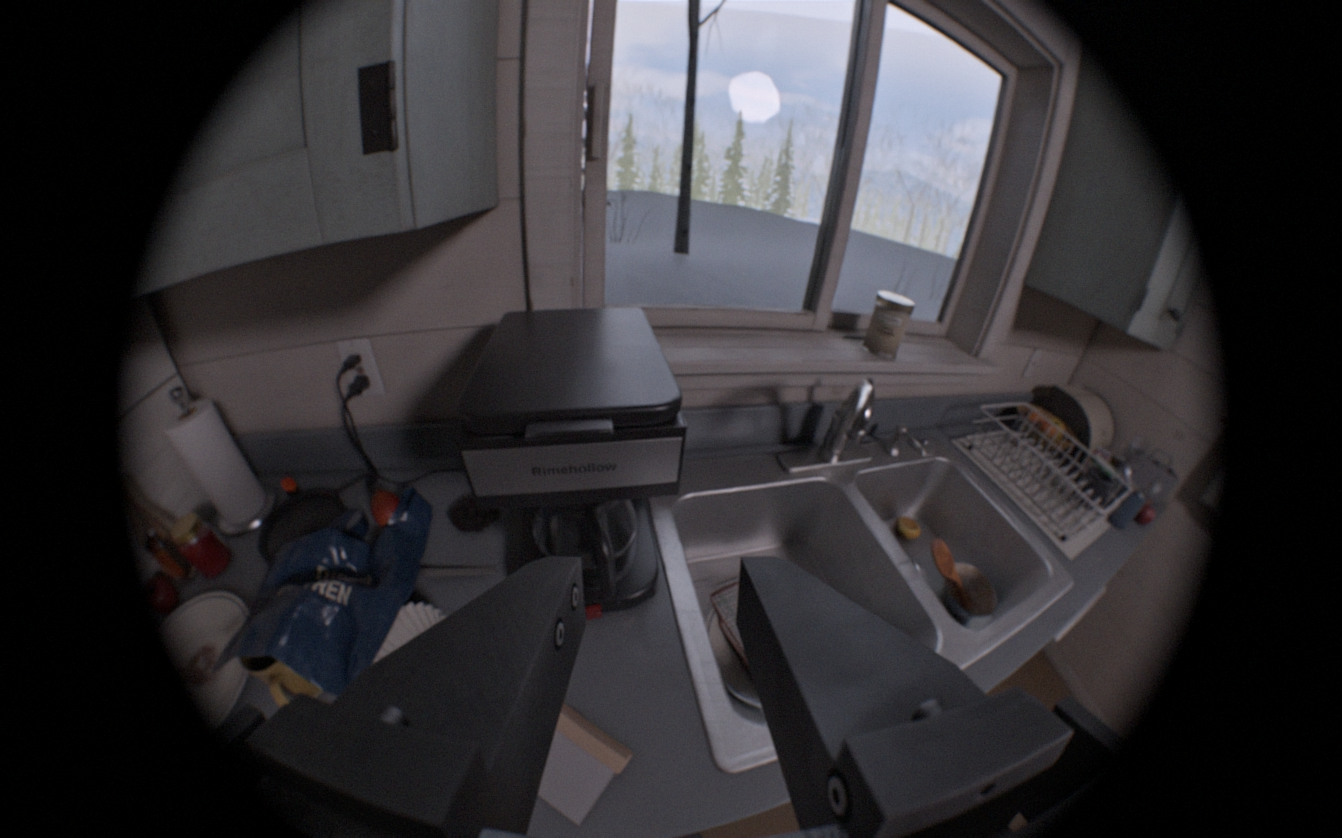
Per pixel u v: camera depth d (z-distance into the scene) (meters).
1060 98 0.435
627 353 0.379
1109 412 0.895
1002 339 0.847
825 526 0.757
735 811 0.272
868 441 0.853
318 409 0.544
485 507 0.323
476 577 0.482
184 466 0.382
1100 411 0.873
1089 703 0.818
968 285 0.827
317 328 0.467
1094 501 0.549
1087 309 0.577
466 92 0.264
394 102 0.150
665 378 0.341
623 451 0.319
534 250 0.493
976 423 0.997
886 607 0.564
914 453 0.829
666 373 0.349
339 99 0.137
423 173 0.212
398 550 0.447
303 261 0.404
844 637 0.067
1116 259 0.480
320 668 0.280
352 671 0.289
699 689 0.386
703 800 0.282
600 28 0.388
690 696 0.381
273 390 0.493
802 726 0.051
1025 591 0.566
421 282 0.486
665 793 0.287
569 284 0.535
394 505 0.503
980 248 0.765
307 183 0.158
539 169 0.430
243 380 0.460
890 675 0.054
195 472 0.350
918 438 0.873
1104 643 0.839
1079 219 0.546
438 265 0.480
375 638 0.324
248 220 0.153
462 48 0.228
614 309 0.496
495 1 0.277
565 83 0.370
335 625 0.323
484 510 0.573
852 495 0.693
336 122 0.145
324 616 0.319
